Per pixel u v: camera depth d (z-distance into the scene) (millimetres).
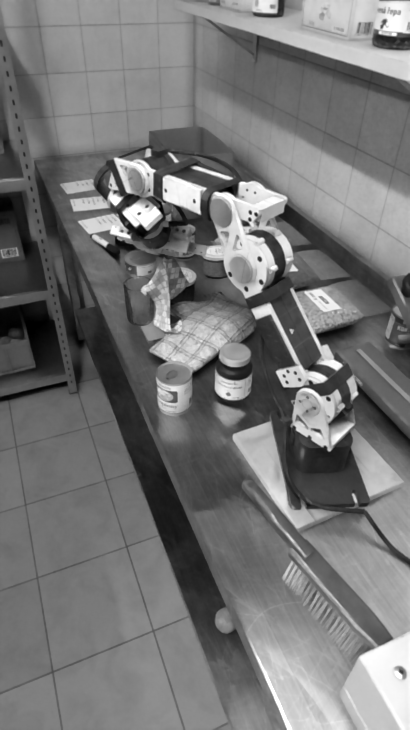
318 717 594
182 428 942
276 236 730
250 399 1005
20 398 2278
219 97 1941
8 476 1948
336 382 746
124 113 2101
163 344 1101
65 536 1758
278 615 683
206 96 2047
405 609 693
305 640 660
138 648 1485
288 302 766
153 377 1050
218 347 1089
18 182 1673
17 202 2153
